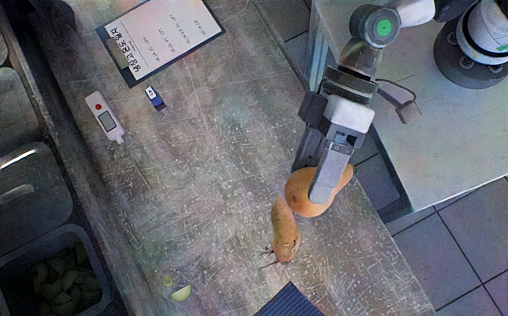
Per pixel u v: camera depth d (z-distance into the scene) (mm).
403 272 842
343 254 854
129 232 882
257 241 867
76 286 797
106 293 740
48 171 791
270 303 836
